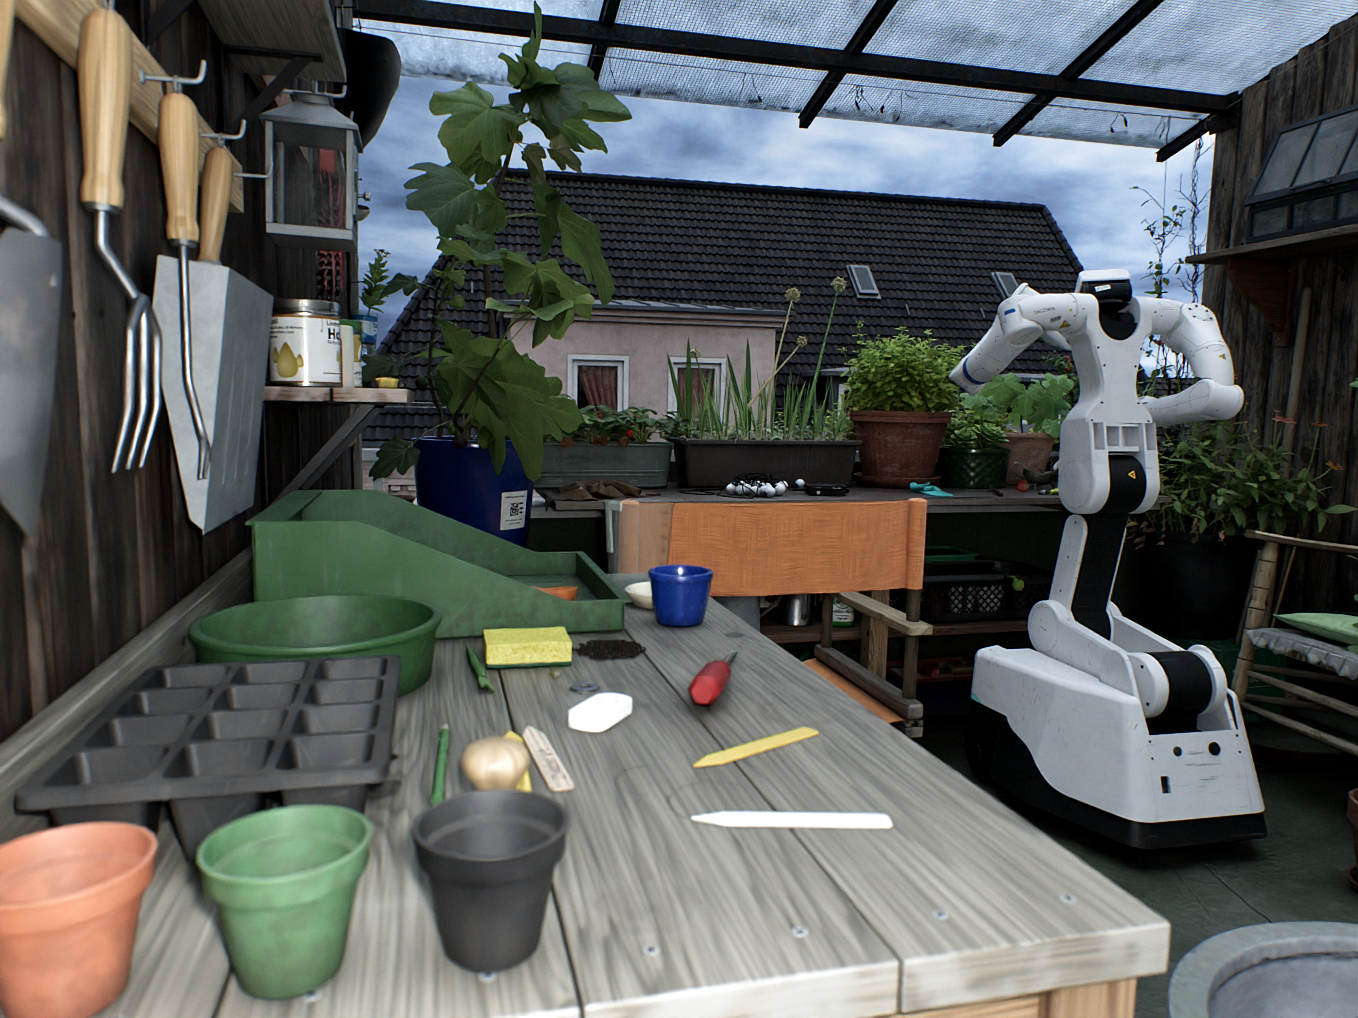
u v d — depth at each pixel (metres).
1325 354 3.141
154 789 0.464
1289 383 3.268
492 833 0.438
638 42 2.916
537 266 2.012
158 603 0.815
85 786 0.462
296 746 0.533
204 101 0.997
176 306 0.780
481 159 2.522
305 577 0.913
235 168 1.058
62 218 0.612
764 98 3.398
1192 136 3.739
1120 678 2.225
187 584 0.917
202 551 0.970
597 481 2.637
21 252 0.416
